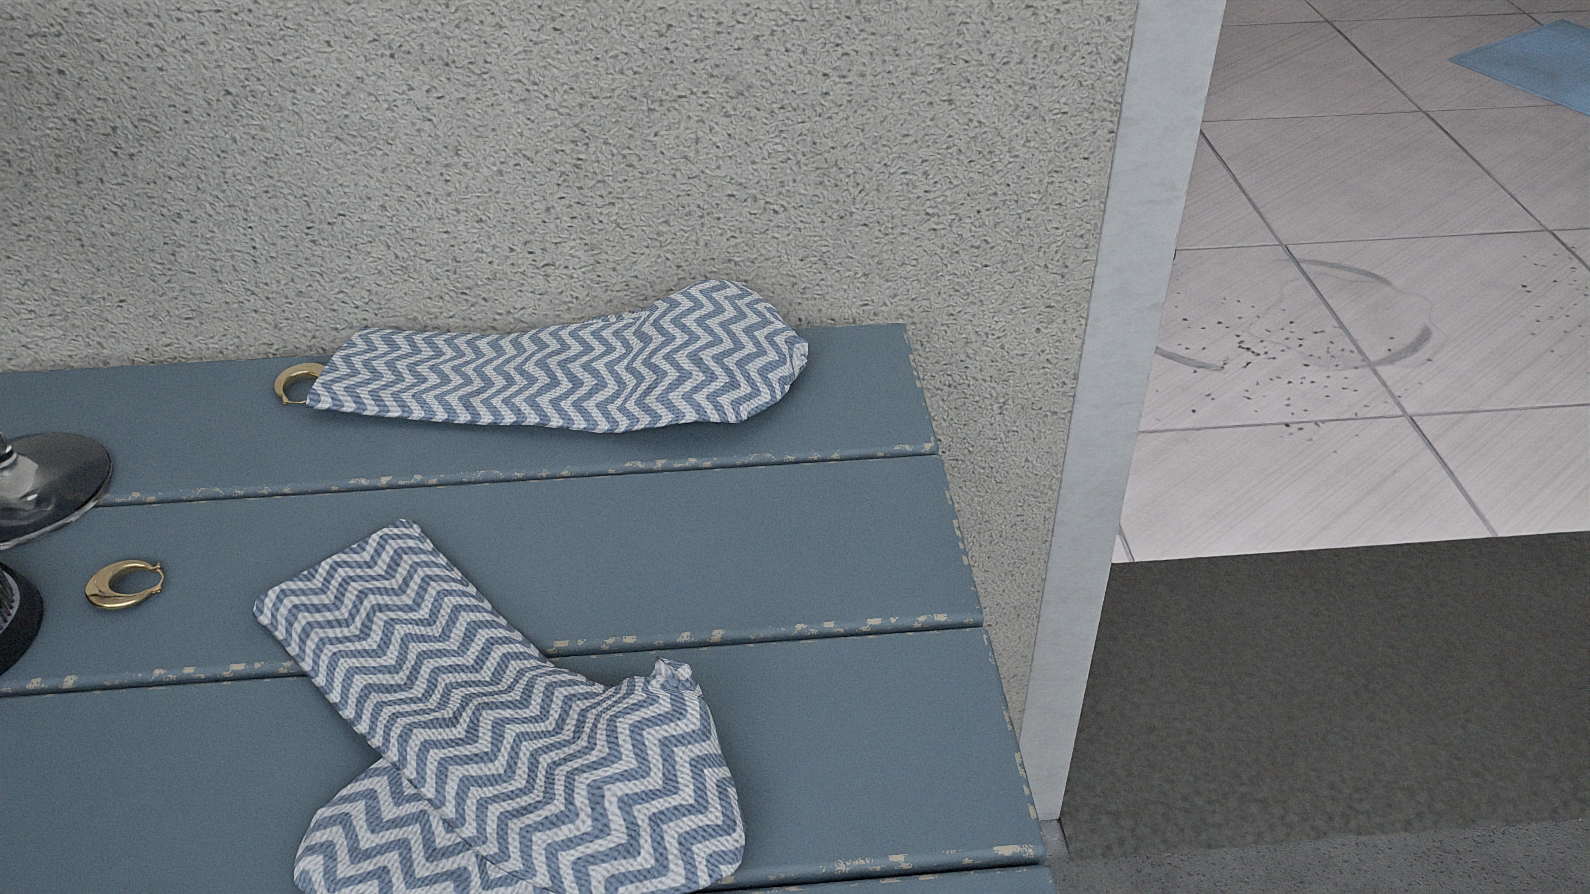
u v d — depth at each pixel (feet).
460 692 1.394
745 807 1.321
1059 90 1.890
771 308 1.910
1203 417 4.296
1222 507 3.953
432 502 1.683
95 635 1.507
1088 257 2.078
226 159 1.841
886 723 1.403
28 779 1.352
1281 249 5.121
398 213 1.919
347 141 1.841
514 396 1.804
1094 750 3.236
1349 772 3.181
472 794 1.272
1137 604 3.620
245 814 1.318
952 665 1.465
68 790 1.341
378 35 1.749
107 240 1.904
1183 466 4.103
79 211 1.871
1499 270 4.990
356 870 1.237
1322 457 4.133
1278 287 4.908
